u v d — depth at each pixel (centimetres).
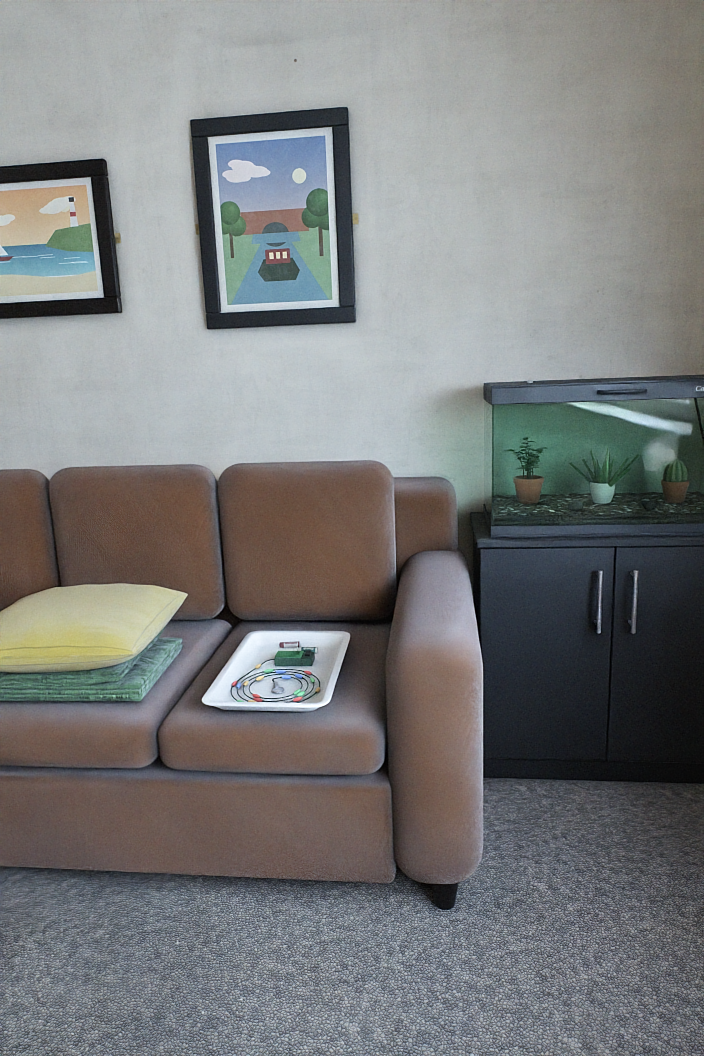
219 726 142.7
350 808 143.0
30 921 150.5
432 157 194.5
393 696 136.3
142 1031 124.1
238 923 147.6
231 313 207.2
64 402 221.5
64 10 196.7
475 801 139.3
